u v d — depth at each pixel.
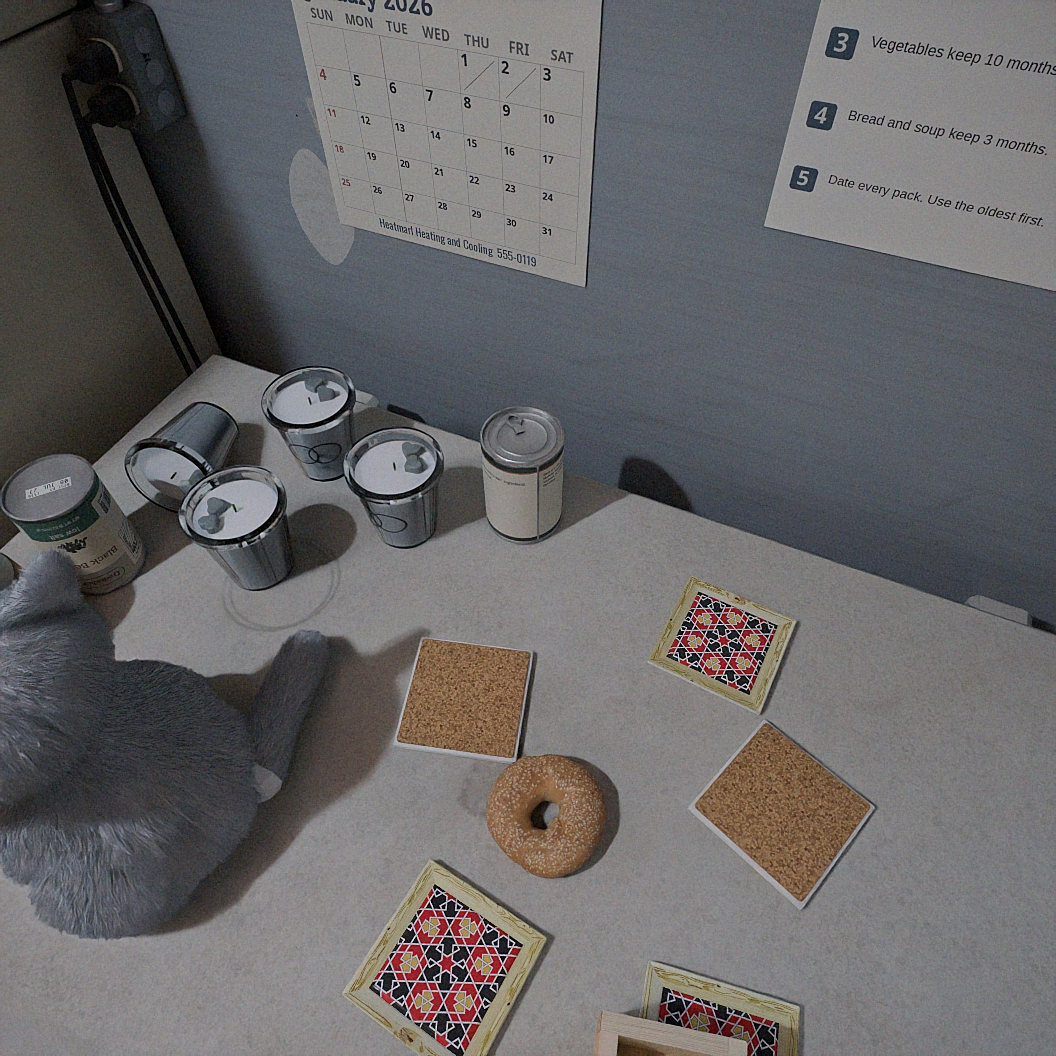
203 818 0.514
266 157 0.792
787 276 0.641
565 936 0.534
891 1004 0.507
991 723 0.625
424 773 0.606
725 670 0.648
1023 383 0.621
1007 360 0.613
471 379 0.906
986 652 0.665
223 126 0.786
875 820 0.579
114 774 0.469
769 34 0.520
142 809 0.478
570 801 0.565
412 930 0.529
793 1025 0.494
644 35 0.554
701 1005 0.501
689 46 0.547
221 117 0.779
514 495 0.685
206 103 0.774
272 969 0.524
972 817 0.580
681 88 0.569
